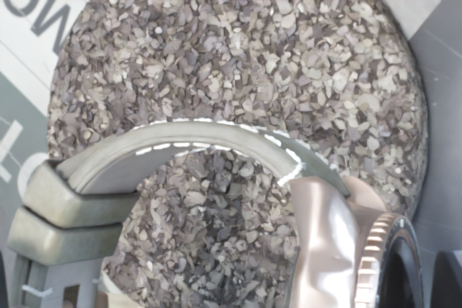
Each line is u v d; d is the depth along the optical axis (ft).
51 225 0.427
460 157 0.622
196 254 0.680
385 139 0.602
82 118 0.718
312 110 0.624
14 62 0.805
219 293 0.674
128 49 0.691
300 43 0.622
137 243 0.705
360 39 0.602
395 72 0.591
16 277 0.440
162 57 0.678
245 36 0.642
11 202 0.823
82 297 0.472
